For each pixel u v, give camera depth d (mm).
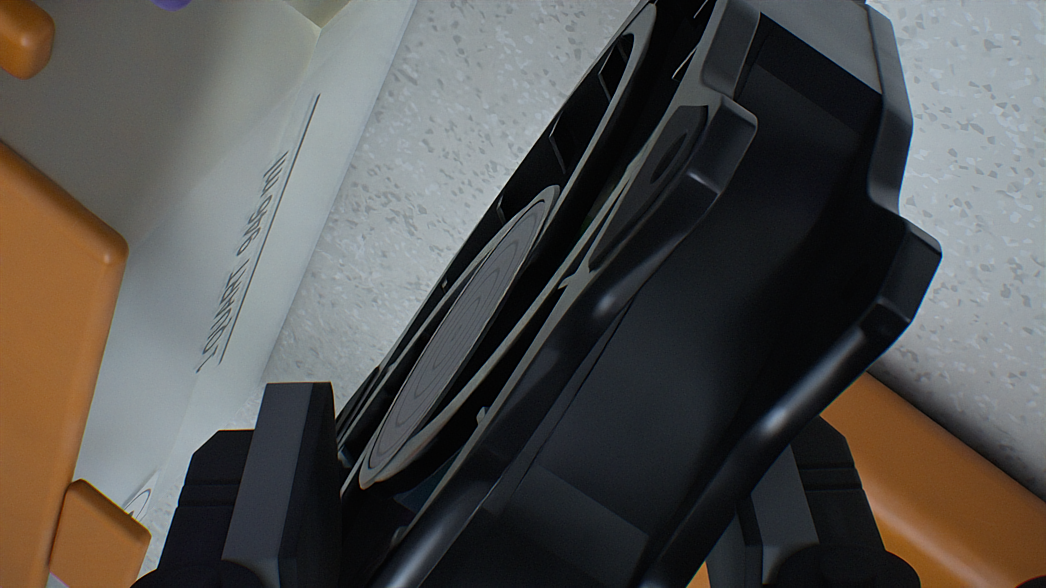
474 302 231
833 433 187
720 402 173
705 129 157
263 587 154
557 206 216
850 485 177
